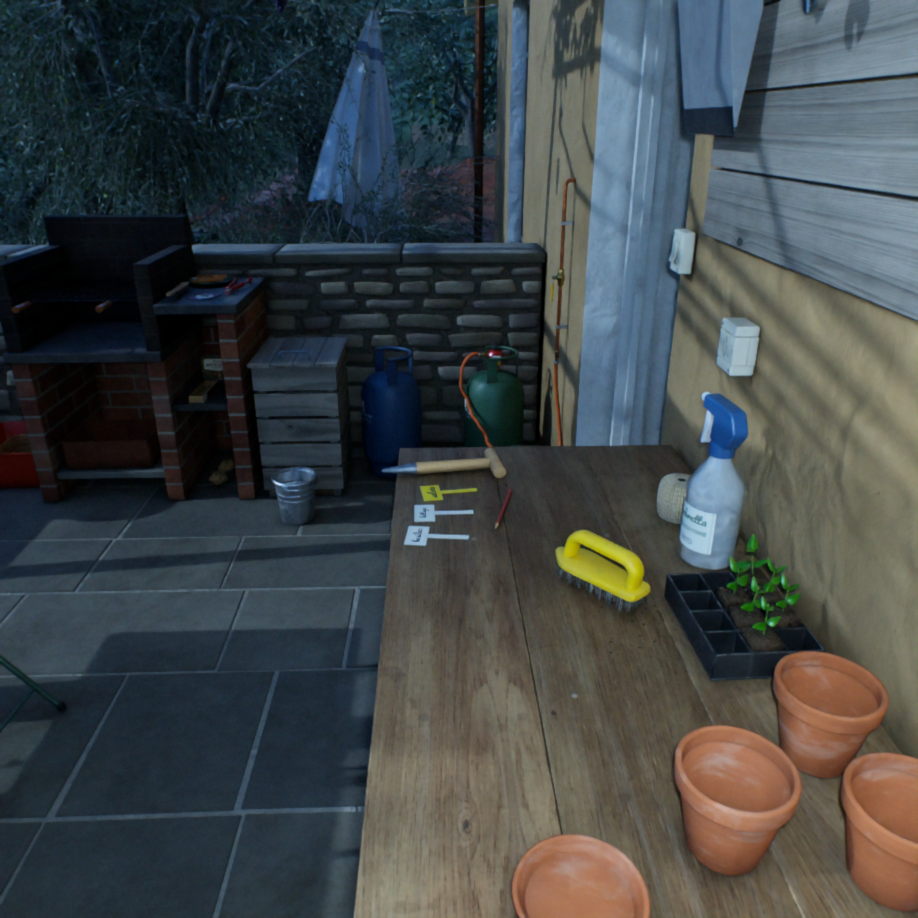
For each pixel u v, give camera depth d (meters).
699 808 0.675
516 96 5.083
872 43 0.870
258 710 2.123
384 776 0.817
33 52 4.750
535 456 1.603
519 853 0.731
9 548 2.929
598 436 2.892
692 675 0.967
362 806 1.827
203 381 3.334
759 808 0.733
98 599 2.616
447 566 1.204
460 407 3.807
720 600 1.051
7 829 1.764
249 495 3.301
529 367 3.727
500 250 3.555
